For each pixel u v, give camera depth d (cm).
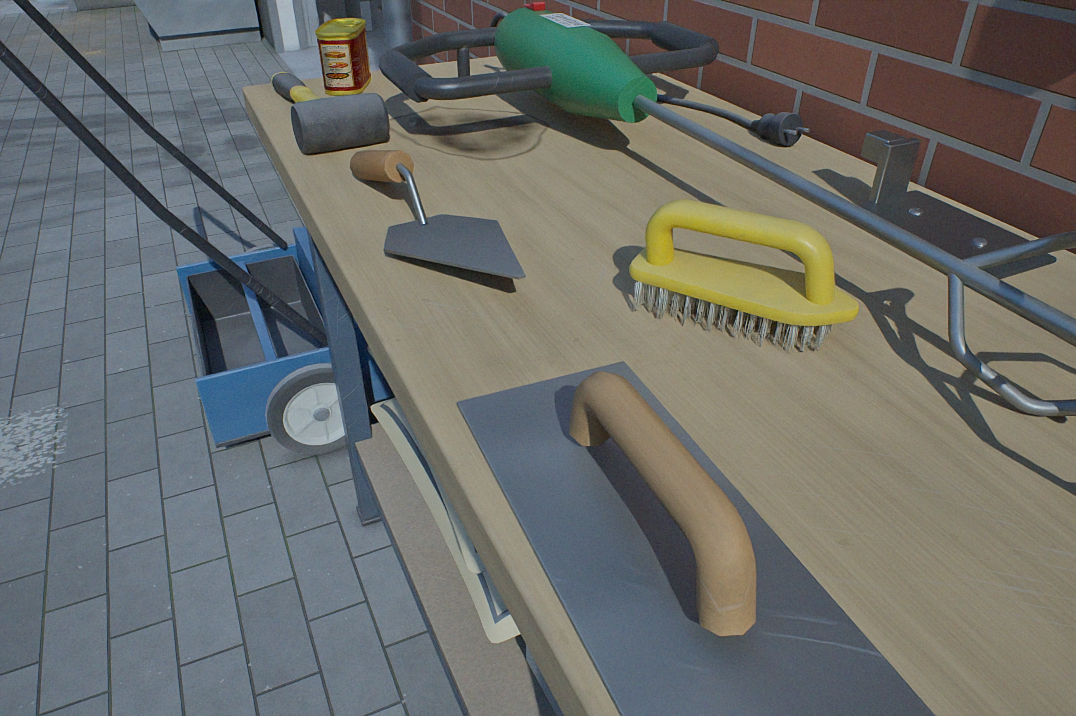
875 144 71.3
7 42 532.2
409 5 213.2
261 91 108.9
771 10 92.7
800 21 88.9
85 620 136.9
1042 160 67.3
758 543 38.8
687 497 33.1
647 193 77.2
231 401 162.6
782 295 52.8
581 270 63.8
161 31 490.6
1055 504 41.4
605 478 42.8
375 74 115.9
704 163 84.1
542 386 49.9
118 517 157.8
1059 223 67.3
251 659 130.5
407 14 213.2
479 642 108.2
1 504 160.9
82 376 199.1
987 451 45.0
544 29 88.9
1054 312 44.3
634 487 42.2
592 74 81.0
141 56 490.0
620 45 125.1
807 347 53.0
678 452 35.1
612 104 79.4
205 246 144.0
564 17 90.3
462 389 50.4
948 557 38.4
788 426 47.0
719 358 53.1
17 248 261.6
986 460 44.4
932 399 49.2
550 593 36.9
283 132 93.7
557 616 35.8
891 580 37.3
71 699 124.2
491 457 44.3
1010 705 31.8
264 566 147.2
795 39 90.3
